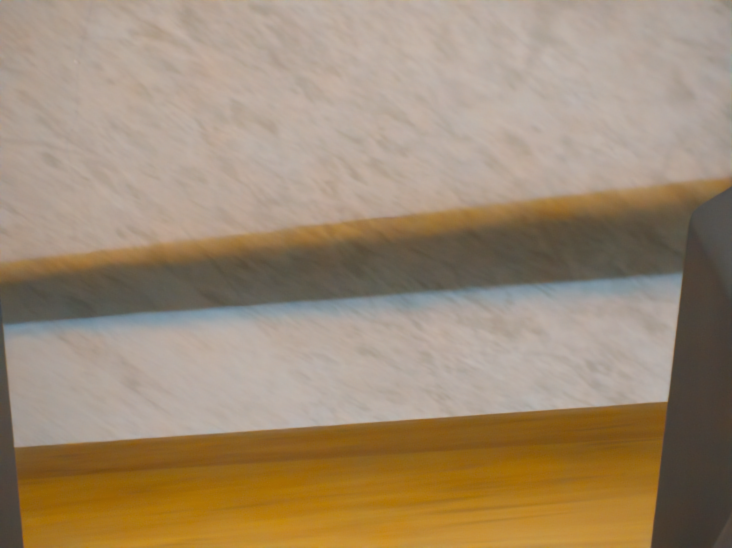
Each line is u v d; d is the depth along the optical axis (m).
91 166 0.293
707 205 0.078
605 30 0.209
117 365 0.379
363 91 0.241
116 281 0.335
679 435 0.076
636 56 0.212
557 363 0.299
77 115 0.278
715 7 0.198
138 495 0.284
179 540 0.279
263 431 0.278
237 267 0.310
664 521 0.079
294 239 0.291
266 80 0.248
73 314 0.360
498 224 0.262
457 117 0.239
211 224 0.297
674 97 0.217
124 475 0.288
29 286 0.354
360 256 0.288
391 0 0.219
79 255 0.330
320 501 0.255
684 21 0.203
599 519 0.222
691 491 0.072
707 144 0.224
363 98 0.243
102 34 0.252
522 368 0.306
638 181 0.237
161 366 0.370
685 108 0.218
